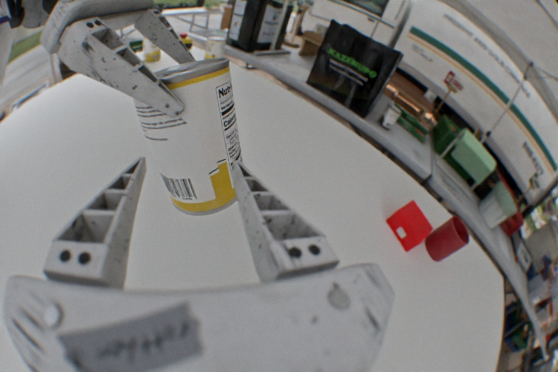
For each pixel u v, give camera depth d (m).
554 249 0.425
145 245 0.273
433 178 0.772
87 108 0.413
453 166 0.923
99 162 0.331
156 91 0.092
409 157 0.801
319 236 0.077
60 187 0.268
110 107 0.436
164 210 0.318
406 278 0.352
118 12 0.079
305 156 0.495
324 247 0.072
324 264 0.067
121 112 0.434
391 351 0.250
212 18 5.526
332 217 0.402
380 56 0.669
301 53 1.306
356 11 2.718
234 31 1.024
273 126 0.539
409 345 0.259
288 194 0.409
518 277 0.554
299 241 0.072
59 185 0.269
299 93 2.591
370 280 0.055
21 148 0.264
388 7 2.340
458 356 0.238
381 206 0.462
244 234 0.333
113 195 0.070
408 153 0.816
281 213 0.085
